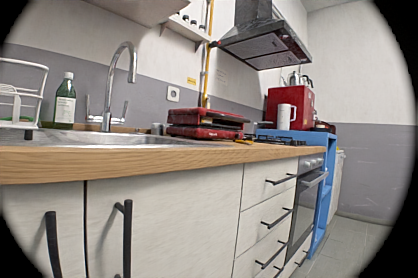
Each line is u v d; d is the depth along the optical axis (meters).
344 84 2.218
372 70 1.990
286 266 0.918
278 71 2.069
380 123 1.921
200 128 0.729
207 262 0.438
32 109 0.612
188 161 0.349
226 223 0.483
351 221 1.971
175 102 1.075
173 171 0.350
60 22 0.648
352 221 1.969
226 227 0.485
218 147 0.464
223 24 1.345
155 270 0.330
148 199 0.315
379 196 1.862
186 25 0.985
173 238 0.358
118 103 0.845
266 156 0.582
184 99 1.122
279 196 0.737
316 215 1.309
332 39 2.323
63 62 0.674
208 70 1.186
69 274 0.224
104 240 0.263
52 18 0.625
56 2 0.624
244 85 1.581
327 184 1.680
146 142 0.759
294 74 1.647
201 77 1.214
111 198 0.270
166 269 0.348
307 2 2.350
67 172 0.211
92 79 0.758
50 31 0.628
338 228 1.811
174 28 1.001
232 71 1.450
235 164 0.497
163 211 0.339
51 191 0.214
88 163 0.228
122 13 0.794
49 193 0.212
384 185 1.838
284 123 1.553
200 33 1.062
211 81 1.284
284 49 1.236
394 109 1.814
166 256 0.347
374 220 1.857
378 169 1.904
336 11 2.273
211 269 0.451
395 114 1.805
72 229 0.231
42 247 0.202
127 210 0.244
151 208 0.320
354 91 2.135
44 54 0.624
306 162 0.944
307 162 0.941
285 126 1.552
